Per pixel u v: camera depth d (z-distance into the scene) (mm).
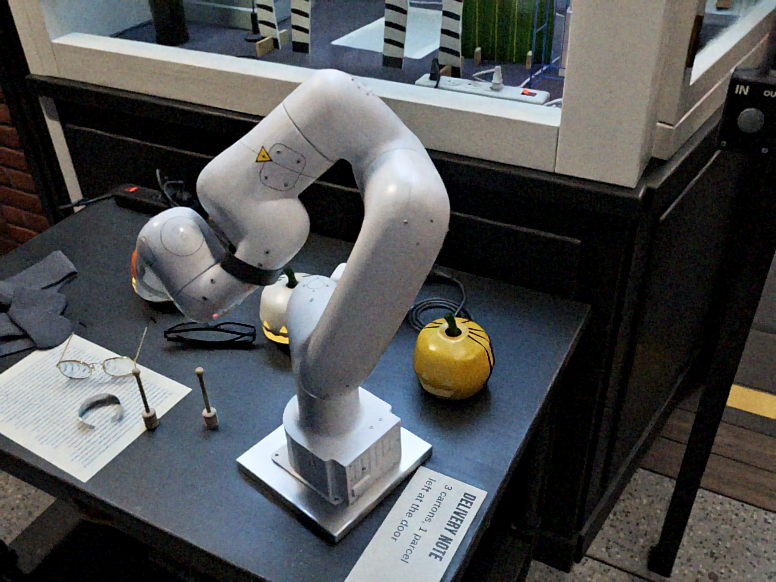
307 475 967
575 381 1456
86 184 1835
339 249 1471
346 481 923
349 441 939
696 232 1601
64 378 1189
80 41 1625
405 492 984
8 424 1110
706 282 1924
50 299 1326
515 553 1591
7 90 1885
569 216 1266
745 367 2321
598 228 1252
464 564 903
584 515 1708
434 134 1304
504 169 1258
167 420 1108
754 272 1248
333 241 1496
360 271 703
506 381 1153
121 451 1061
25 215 2179
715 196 1639
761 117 1030
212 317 783
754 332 2459
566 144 1198
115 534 1661
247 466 1009
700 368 2324
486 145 1267
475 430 1072
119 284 1398
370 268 699
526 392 1132
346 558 909
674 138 1248
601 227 1248
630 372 1536
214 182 738
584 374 1436
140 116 1630
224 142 1553
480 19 1548
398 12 1498
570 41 1106
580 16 1080
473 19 1552
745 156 1776
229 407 1126
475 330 1097
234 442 1068
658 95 1161
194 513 970
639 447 1936
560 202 1237
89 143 1744
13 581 1572
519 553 1591
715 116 1407
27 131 1953
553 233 1295
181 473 1025
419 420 1092
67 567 1596
